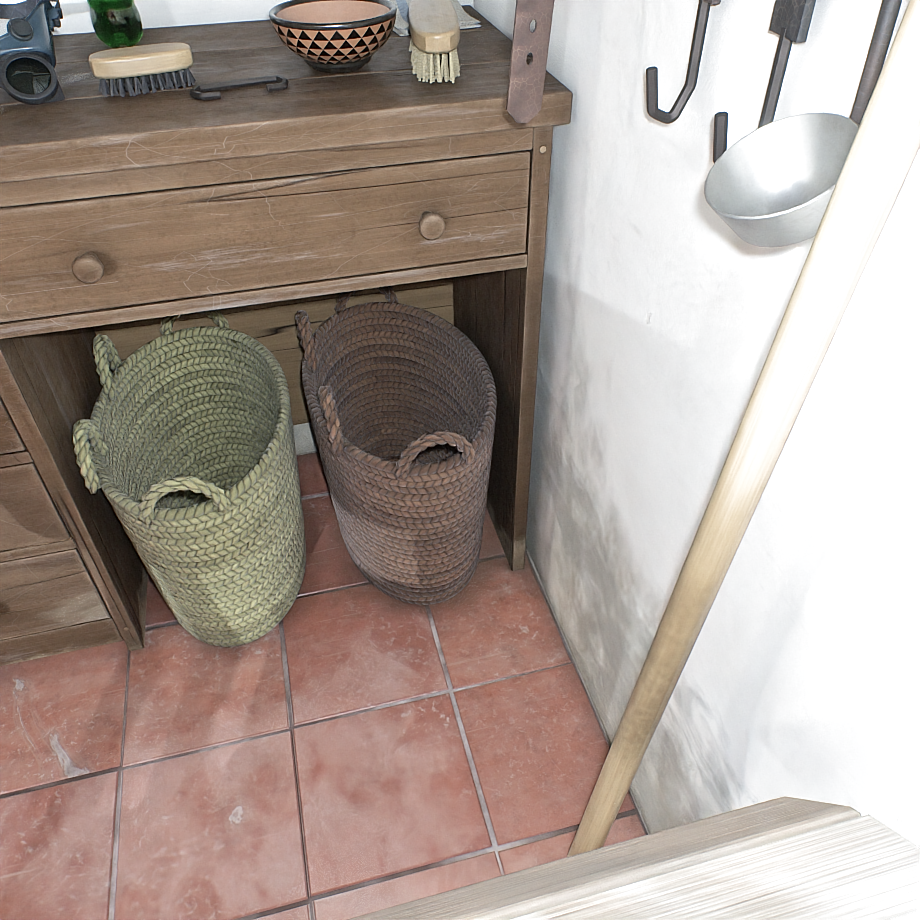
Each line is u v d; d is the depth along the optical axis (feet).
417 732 3.878
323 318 4.758
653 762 3.307
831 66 1.595
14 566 3.664
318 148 2.734
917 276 1.474
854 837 0.897
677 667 1.929
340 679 4.107
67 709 3.995
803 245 1.779
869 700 1.832
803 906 0.797
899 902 0.779
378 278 3.173
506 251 3.240
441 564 4.176
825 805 1.008
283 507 3.968
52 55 2.883
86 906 3.303
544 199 3.131
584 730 3.876
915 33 1.037
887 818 1.843
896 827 1.817
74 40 3.442
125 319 3.014
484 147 2.931
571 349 3.402
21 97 2.739
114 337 4.496
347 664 4.175
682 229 2.291
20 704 4.019
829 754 2.029
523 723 3.908
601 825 2.482
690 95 2.052
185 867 3.416
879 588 1.730
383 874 3.383
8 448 3.250
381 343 4.842
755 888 0.838
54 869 3.415
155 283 2.951
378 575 4.401
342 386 4.829
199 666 4.177
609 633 3.551
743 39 1.856
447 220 3.085
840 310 1.291
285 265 3.036
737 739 2.518
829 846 0.889
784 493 2.022
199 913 3.278
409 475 3.614
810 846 0.895
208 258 2.940
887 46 1.392
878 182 1.148
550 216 3.360
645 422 2.778
